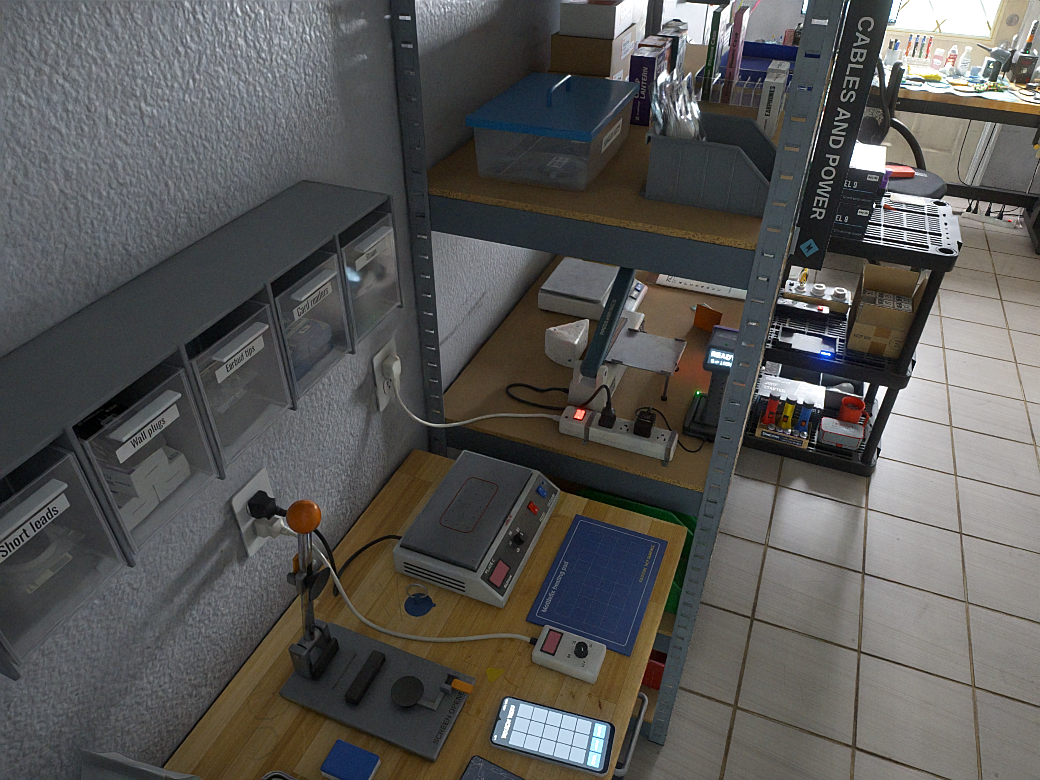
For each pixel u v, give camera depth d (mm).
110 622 829
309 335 846
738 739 1878
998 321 3526
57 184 647
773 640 2113
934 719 1918
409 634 1135
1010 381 3132
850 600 2225
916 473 2672
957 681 2007
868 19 1865
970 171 4657
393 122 1137
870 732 1891
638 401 1536
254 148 869
